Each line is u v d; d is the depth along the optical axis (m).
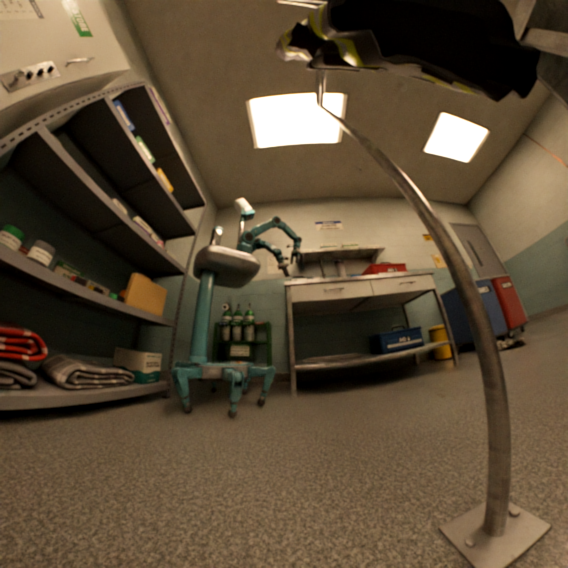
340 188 2.445
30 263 0.239
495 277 1.050
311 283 1.297
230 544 0.084
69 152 0.465
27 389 0.183
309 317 1.770
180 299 1.088
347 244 1.937
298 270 2.052
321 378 1.460
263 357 1.635
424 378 0.822
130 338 0.961
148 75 0.812
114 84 0.559
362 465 0.255
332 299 1.226
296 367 1.047
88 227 0.655
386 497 0.141
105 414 0.392
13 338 0.184
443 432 0.260
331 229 2.283
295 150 1.900
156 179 0.852
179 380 0.627
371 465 0.246
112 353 0.787
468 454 0.142
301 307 1.478
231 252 1.035
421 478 0.151
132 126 0.588
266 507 0.165
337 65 0.175
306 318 1.769
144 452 0.272
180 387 0.627
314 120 1.517
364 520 0.108
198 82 1.068
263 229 1.258
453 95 0.817
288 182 2.382
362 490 0.177
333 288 1.211
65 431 0.200
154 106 0.694
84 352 0.600
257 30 0.675
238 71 1.024
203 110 1.358
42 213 0.401
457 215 2.170
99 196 0.482
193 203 1.558
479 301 0.144
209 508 0.150
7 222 0.242
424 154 1.648
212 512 0.142
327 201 2.582
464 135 1.172
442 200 2.334
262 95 1.271
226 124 1.549
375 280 1.235
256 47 0.820
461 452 0.159
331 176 2.251
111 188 0.815
